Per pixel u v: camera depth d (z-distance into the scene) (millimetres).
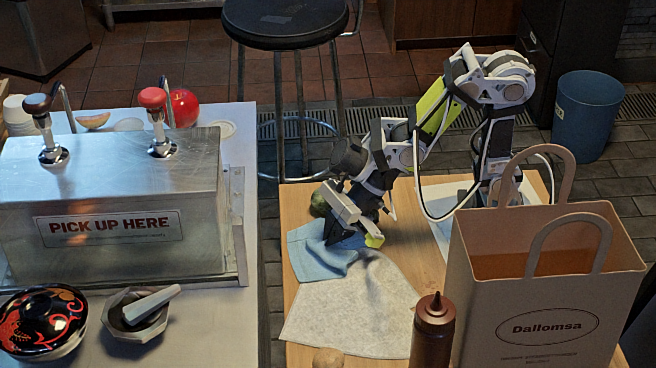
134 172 1139
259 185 2721
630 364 1704
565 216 949
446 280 1208
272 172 2779
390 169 1284
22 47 3166
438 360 1106
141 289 1149
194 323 1150
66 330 1055
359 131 2969
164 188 1109
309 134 2958
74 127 1280
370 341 1228
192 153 1173
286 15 2033
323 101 3140
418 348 1102
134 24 3679
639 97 3131
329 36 2005
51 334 1045
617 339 1126
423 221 1452
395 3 3243
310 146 2899
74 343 1066
